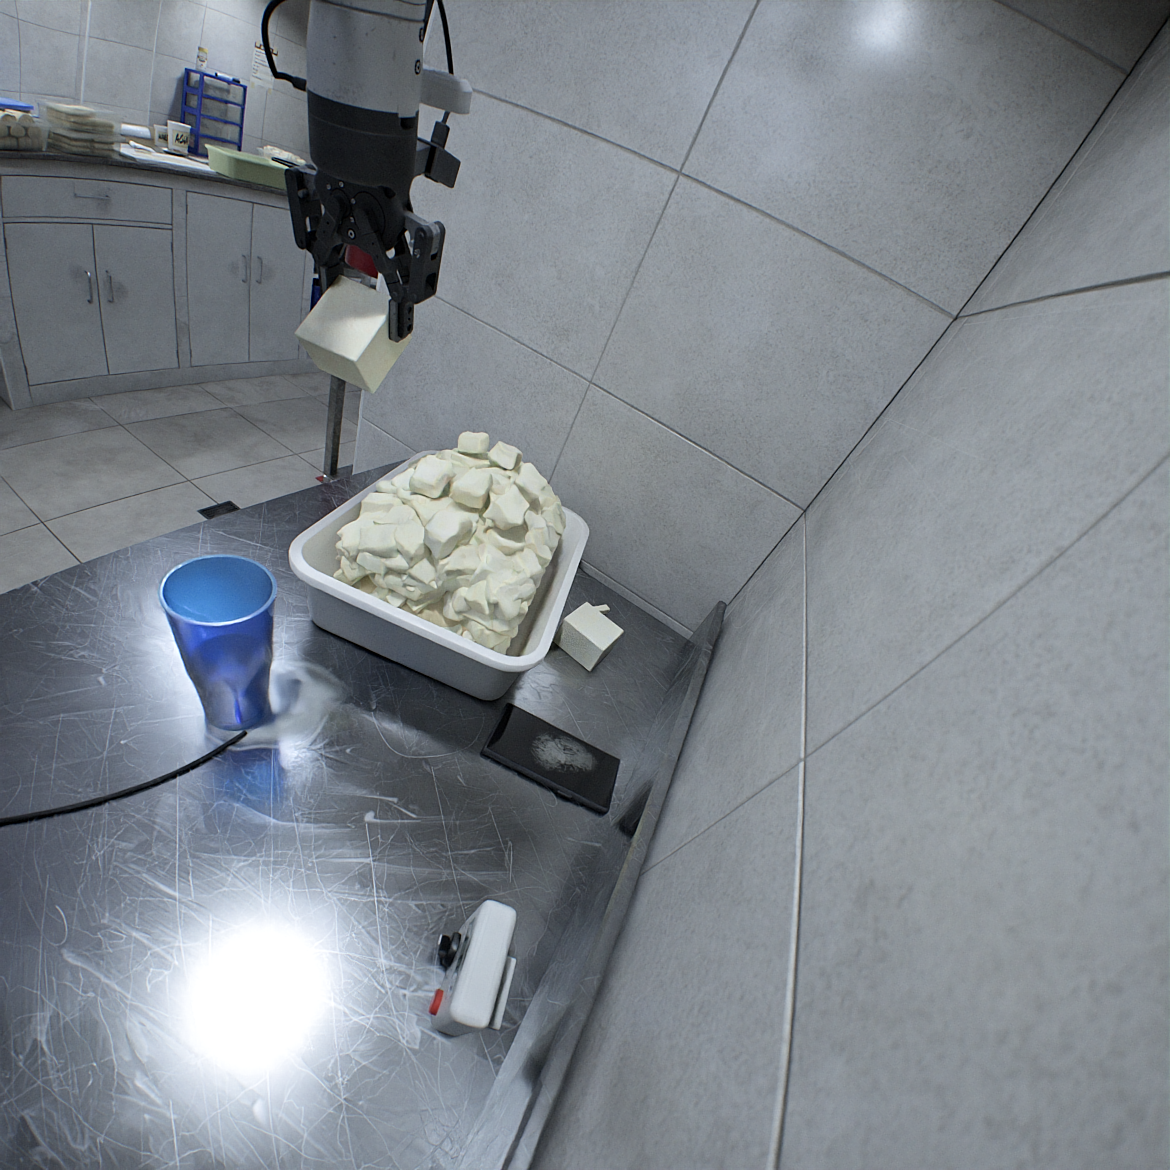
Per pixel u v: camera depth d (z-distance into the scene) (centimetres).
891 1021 11.6
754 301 56.4
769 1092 13.4
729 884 24.2
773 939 18.3
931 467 32.4
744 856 24.6
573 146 56.0
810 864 19.3
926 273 47.9
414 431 88.0
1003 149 39.9
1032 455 21.2
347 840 37.5
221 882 31.7
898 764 18.1
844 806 19.6
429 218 67.9
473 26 52.9
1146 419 15.0
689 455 68.9
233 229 195.5
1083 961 8.4
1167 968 6.9
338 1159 23.6
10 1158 16.0
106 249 157.0
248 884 32.4
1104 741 10.9
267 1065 25.6
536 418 76.4
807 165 47.8
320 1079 26.2
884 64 40.5
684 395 65.3
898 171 44.7
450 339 76.1
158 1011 25.0
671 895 29.7
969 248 45.2
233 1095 23.7
